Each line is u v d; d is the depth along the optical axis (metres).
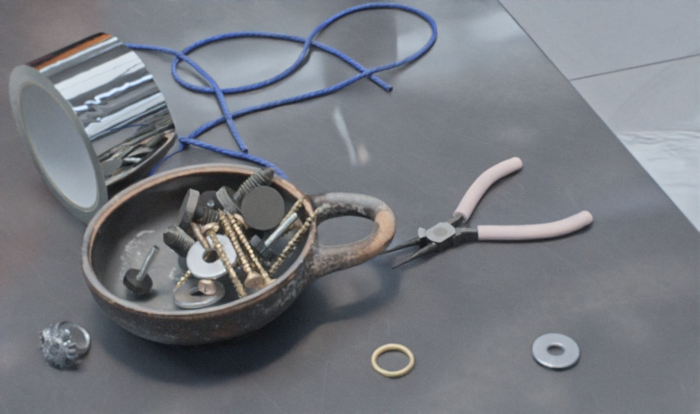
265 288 0.543
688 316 0.579
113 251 0.607
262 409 0.542
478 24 0.836
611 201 0.658
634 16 2.413
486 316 0.586
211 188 0.634
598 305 0.588
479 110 0.743
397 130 0.729
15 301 0.614
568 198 0.662
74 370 0.570
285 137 0.729
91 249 0.583
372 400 0.543
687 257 0.615
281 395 0.549
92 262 0.580
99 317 0.600
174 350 0.577
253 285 0.566
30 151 0.679
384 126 0.733
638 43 2.321
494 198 0.666
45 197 0.689
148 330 0.545
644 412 0.529
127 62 0.623
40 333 0.593
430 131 0.726
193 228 0.596
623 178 0.675
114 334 0.589
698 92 2.161
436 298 0.599
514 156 0.699
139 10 0.881
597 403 0.535
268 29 0.846
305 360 0.567
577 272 0.610
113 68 0.619
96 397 0.554
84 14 0.880
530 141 0.711
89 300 0.611
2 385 0.564
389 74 0.785
